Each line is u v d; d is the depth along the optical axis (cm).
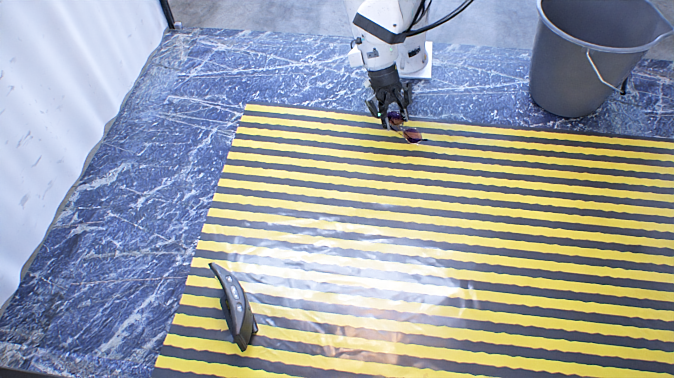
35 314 99.4
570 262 104.4
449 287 101.5
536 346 93.5
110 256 107.5
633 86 138.3
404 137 124.8
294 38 154.6
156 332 96.8
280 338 95.6
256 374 91.4
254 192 117.5
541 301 99.1
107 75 130.1
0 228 98.3
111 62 131.0
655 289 100.1
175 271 105.0
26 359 93.8
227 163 123.3
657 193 115.1
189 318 98.4
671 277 101.7
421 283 102.2
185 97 138.8
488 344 94.0
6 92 96.1
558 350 92.9
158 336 96.3
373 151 124.8
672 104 133.6
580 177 118.4
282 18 296.1
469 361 92.1
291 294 101.2
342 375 91.0
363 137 127.8
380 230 110.3
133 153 126.1
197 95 139.2
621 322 96.0
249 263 105.8
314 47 151.6
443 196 115.7
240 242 109.1
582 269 103.3
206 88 140.9
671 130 127.6
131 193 118.1
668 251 105.5
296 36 155.2
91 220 113.5
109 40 128.3
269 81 142.2
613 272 102.7
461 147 125.1
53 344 95.5
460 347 93.8
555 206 113.4
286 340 95.3
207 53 150.9
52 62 108.5
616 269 103.1
